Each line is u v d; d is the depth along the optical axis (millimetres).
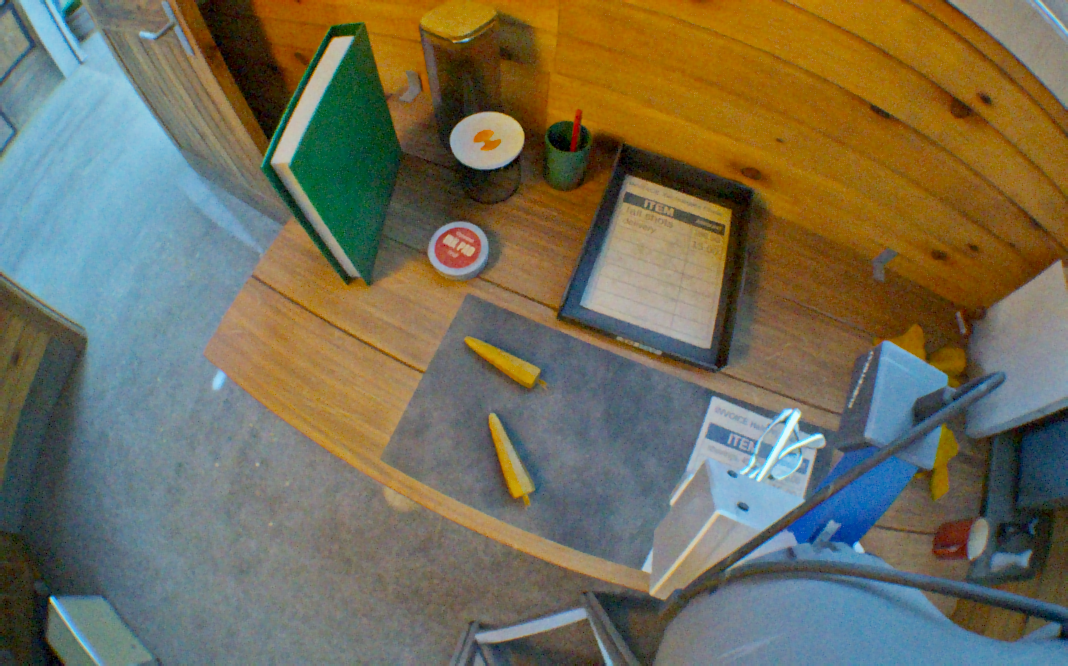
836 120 536
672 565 145
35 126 2058
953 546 358
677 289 656
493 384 583
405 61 827
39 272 1367
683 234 707
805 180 655
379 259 675
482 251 655
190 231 1544
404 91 878
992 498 431
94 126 1953
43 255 1423
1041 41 223
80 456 969
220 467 1088
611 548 471
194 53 717
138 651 555
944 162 469
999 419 427
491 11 578
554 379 589
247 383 557
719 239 704
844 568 75
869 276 683
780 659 55
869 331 626
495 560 1034
